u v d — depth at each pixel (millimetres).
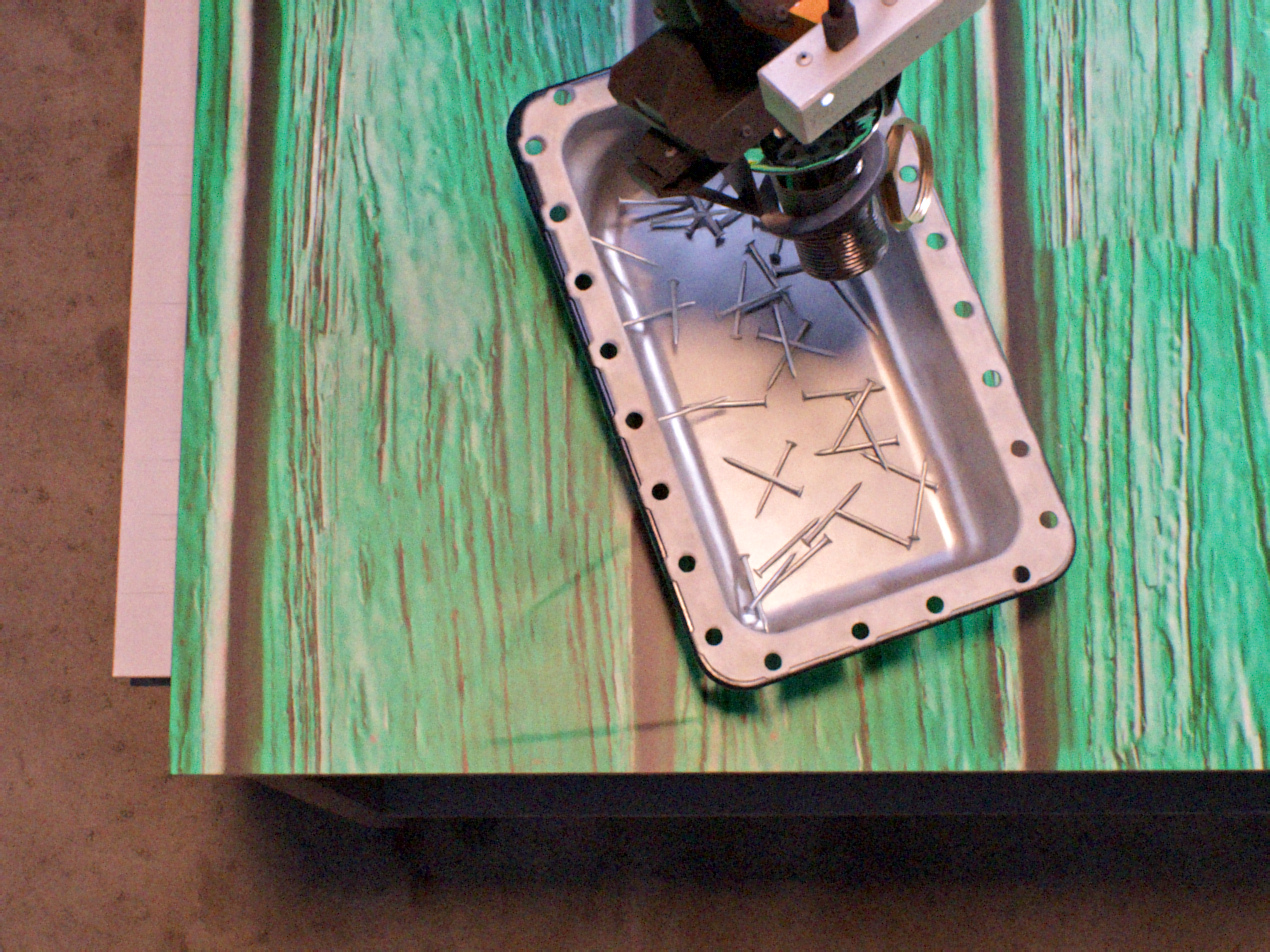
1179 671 1067
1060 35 1142
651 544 1079
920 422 1089
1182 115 1132
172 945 1821
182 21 1142
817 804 1642
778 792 1644
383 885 1834
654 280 1108
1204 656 1068
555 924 1828
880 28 756
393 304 1105
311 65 1134
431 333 1102
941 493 1083
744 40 859
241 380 1096
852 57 754
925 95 1133
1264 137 1130
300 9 1141
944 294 1024
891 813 1643
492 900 1832
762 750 1056
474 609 1071
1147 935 1830
